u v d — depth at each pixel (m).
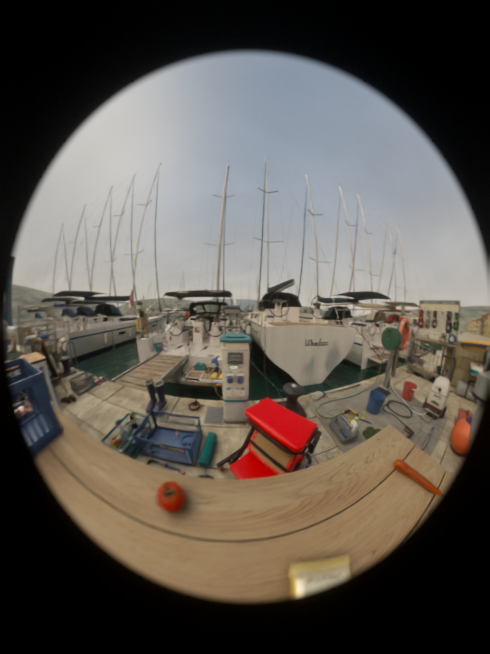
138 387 1.705
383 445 0.214
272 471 0.640
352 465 0.204
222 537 0.091
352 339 3.822
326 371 3.832
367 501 0.098
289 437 0.587
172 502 0.118
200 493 0.175
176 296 5.506
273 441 0.624
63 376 0.997
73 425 0.156
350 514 0.091
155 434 0.982
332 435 1.058
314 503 0.145
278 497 0.175
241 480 0.221
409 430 0.636
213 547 0.070
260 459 0.735
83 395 0.972
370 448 0.228
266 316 5.397
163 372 2.408
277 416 0.771
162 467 0.679
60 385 0.802
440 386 0.553
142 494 0.123
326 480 0.191
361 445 0.253
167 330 4.650
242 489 0.198
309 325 3.702
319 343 3.690
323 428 1.192
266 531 0.105
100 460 0.134
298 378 3.747
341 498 0.134
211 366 3.668
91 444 0.154
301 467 0.789
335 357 3.813
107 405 1.068
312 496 0.162
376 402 1.133
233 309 3.574
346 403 1.530
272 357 3.592
